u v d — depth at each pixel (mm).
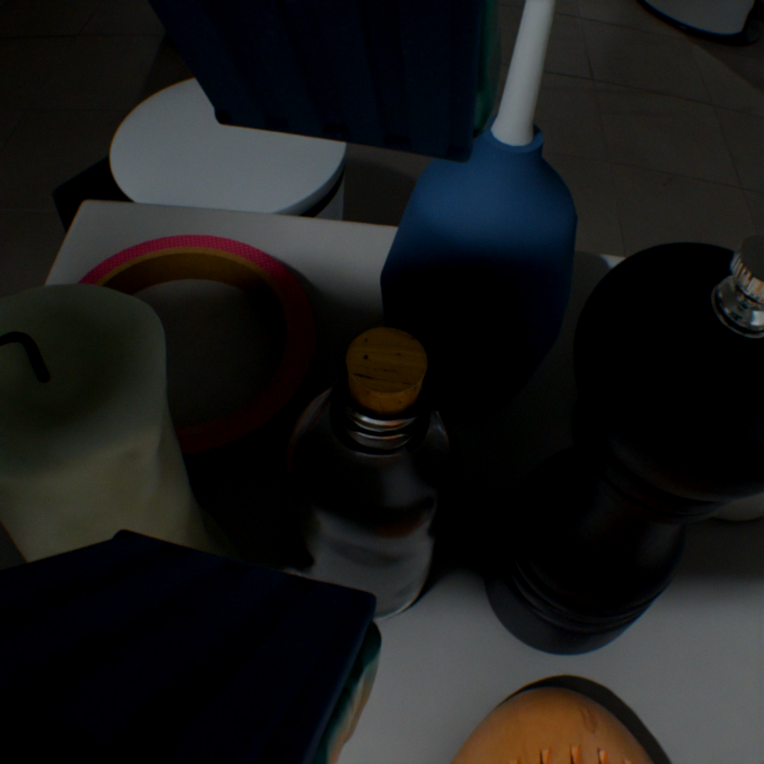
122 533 69
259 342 279
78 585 51
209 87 67
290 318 268
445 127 65
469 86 58
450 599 231
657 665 221
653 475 135
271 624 54
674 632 227
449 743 205
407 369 152
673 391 128
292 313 269
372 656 60
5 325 141
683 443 128
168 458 153
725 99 1752
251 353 276
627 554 179
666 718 211
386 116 67
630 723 210
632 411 132
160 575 57
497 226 202
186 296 289
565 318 296
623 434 135
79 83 1594
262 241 307
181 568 61
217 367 272
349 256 305
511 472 257
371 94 61
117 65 1638
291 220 314
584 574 186
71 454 122
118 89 1583
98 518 142
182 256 283
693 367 128
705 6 1859
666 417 128
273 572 68
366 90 61
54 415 134
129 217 310
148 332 139
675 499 147
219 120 73
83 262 295
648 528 169
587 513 177
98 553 59
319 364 276
